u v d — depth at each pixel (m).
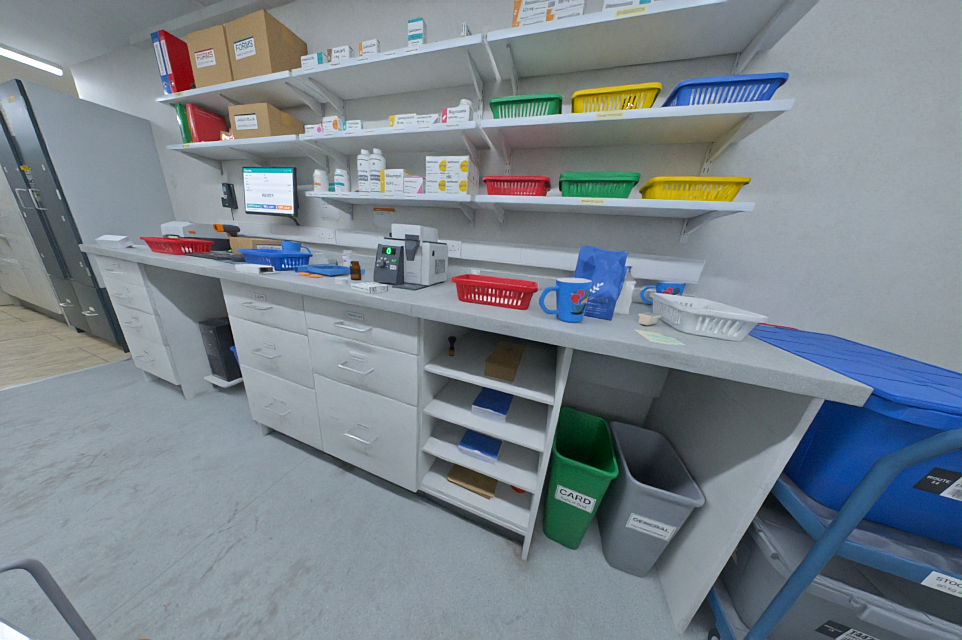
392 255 0.900
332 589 0.738
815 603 0.526
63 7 1.409
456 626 0.688
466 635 0.674
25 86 1.390
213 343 1.417
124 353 1.901
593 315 0.692
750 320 0.551
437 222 1.260
